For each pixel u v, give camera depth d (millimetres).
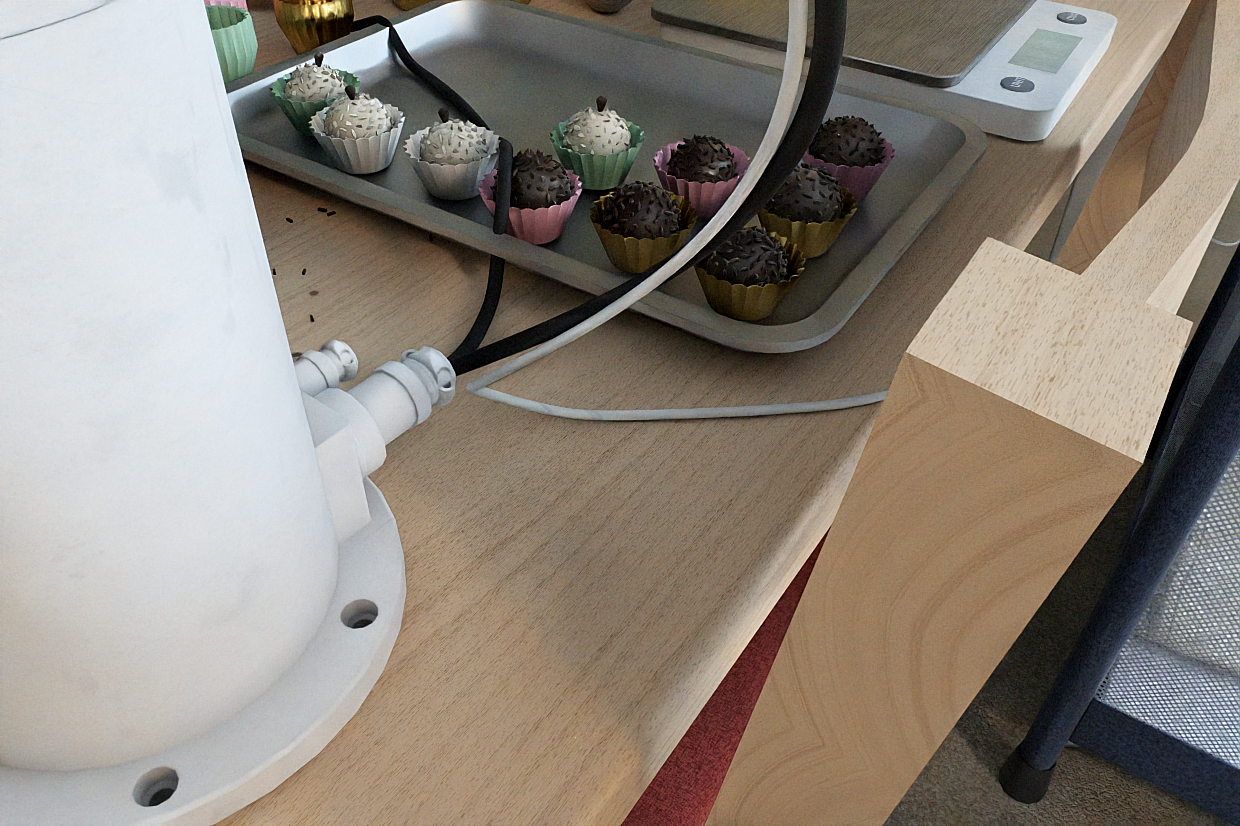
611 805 220
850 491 133
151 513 173
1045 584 123
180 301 160
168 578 183
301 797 211
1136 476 1379
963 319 122
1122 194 449
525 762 219
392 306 351
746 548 268
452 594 254
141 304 154
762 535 272
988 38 501
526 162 365
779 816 189
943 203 383
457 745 222
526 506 278
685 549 267
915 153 443
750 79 475
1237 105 283
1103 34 529
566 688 233
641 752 225
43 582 169
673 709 234
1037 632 1171
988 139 466
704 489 285
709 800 506
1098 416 112
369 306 351
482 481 285
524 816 209
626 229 351
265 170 427
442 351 332
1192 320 1428
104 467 162
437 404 277
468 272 369
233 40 465
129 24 138
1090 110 494
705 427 305
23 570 166
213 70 164
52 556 166
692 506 280
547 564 262
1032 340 121
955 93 466
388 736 223
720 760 520
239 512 190
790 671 162
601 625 248
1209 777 877
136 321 154
